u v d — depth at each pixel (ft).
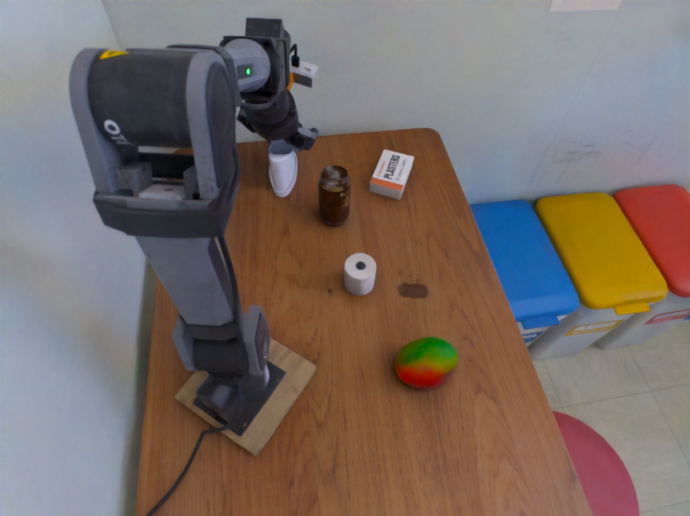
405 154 2.840
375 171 2.631
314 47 2.503
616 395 4.324
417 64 2.701
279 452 1.808
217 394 1.642
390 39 2.536
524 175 3.753
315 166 2.752
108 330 1.822
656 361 4.541
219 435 1.838
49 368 1.371
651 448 4.045
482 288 2.288
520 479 1.778
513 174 3.719
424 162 2.804
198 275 1.091
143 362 2.164
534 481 1.775
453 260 2.382
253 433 1.807
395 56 2.632
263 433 1.808
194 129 0.857
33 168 1.408
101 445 1.640
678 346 4.645
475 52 2.693
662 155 3.821
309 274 2.302
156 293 2.209
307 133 2.320
